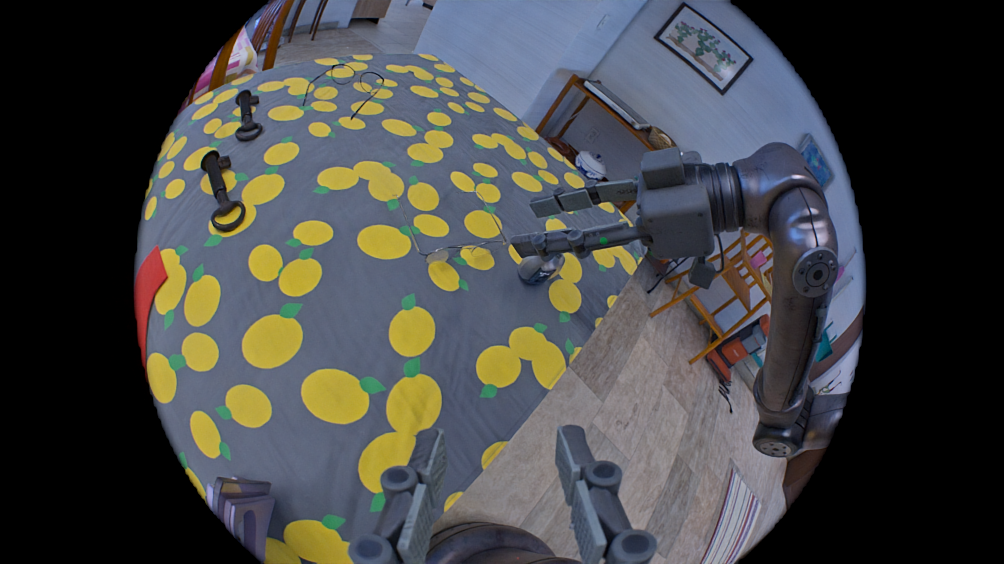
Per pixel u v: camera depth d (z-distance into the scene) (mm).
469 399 351
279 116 442
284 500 204
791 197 164
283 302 306
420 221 461
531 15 1564
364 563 68
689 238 243
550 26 1546
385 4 2819
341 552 200
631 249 705
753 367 2176
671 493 1337
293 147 423
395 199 462
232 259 295
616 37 1773
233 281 285
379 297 368
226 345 249
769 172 189
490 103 808
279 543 170
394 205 454
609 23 1556
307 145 438
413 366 342
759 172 199
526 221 575
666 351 1931
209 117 360
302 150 428
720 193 223
